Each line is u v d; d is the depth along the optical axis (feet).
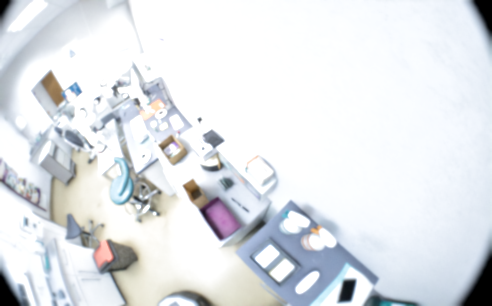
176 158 3.525
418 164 0.514
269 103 1.422
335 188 1.304
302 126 1.251
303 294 1.360
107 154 4.597
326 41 0.670
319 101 0.973
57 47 3.595
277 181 2.277
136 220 4.924
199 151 2.883
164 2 1.635
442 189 0.359
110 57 7.421
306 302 1.272
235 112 2.069
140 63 7.695
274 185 2.311
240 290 3.762
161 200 5.818
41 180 4.511
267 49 1.040
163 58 3.384
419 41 0.253
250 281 3.960
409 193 0.619
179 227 5.168
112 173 6.588
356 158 0.946
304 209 2.080
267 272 1.623
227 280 4.001
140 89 3.972
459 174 0.230
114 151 4.874
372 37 0.451
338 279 1.396
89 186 6.036
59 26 2.832
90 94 3.350
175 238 4.898
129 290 3.270
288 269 1.562
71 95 5.040
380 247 1.036
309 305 1.232
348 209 1.276
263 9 0.811
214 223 2.778
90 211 5.168
